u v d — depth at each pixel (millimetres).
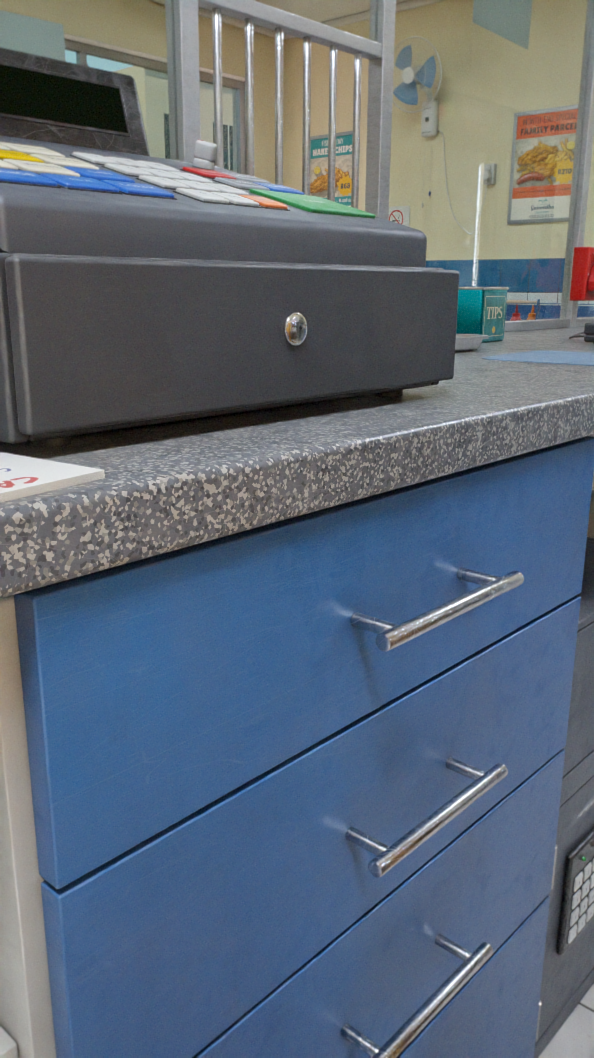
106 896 455
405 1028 662
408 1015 747
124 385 485
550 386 817
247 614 495
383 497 575
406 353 678
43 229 459
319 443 513
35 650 395
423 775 686
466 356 1165
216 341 529
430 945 753
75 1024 456
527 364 1049
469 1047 862
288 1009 605
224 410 566
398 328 664
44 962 459
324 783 585
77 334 456
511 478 701
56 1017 462
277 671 525
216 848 514
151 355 495
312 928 608
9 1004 473
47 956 454
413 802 682
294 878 580
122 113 795
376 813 643
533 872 901
